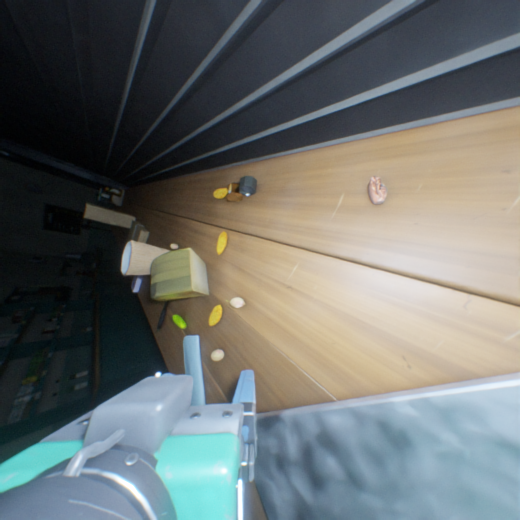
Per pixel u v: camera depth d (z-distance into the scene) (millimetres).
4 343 1757
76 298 3053
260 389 196
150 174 967
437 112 192
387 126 227
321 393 150
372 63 167
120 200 1487
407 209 125
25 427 1241
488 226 98
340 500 121
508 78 149
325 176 174
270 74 209
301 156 198
